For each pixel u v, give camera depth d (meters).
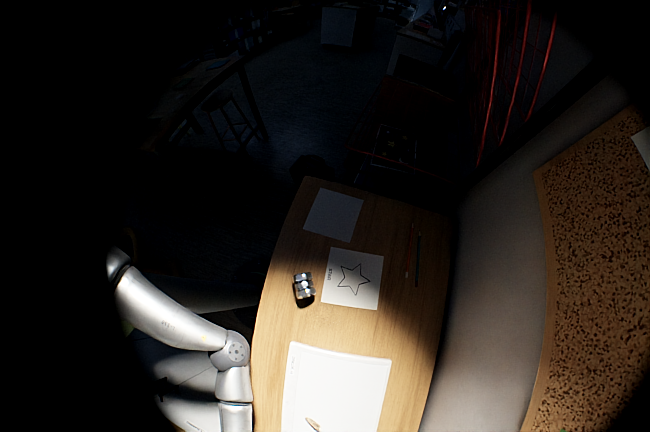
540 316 0.222
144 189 0.806
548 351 0.171
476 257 0.443
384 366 0.394
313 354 0.358
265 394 0.302
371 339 0.424
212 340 0.196
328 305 0.419
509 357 0.248
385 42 2.746
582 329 0.136
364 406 0.349
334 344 0.396
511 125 0.374
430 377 0.431
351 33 1.882
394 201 0.543
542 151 0.272
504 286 0.323
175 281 0.326
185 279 0.387
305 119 1.566
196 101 0.470
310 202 0.473
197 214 1.037
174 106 0.367
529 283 0.264
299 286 0.370
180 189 1.004
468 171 0.583
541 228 0.263
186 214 0.995
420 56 1.403
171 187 0.879
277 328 0.367
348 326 0.418
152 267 0.615
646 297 0.068
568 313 0.163
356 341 0.413
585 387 0.097
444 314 0.514
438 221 0.567
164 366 0.322
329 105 1.701
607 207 0.132
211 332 0.203
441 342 0.478
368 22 2.104
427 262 0.520
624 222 0.108
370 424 0.335
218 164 1.188
